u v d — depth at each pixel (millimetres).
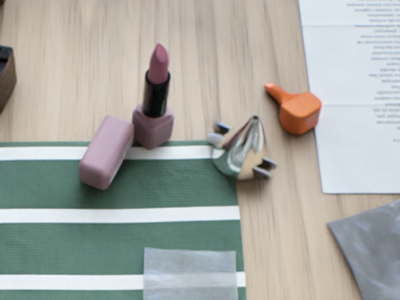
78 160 544
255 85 571
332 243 516
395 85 567
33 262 513
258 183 536
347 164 540
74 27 597
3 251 517
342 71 573
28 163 543
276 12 599
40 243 519
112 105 566
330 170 539
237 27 594
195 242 515
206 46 587
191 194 530
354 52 580
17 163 544
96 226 523
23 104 568
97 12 603
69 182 537
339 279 505
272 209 528
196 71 577
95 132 557
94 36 593
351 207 527
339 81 570
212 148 544
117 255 514
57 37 594
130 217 525
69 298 502
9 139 556
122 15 601
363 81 569
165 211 526
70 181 537
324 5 599
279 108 562
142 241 517
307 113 537
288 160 544
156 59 474
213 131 555
